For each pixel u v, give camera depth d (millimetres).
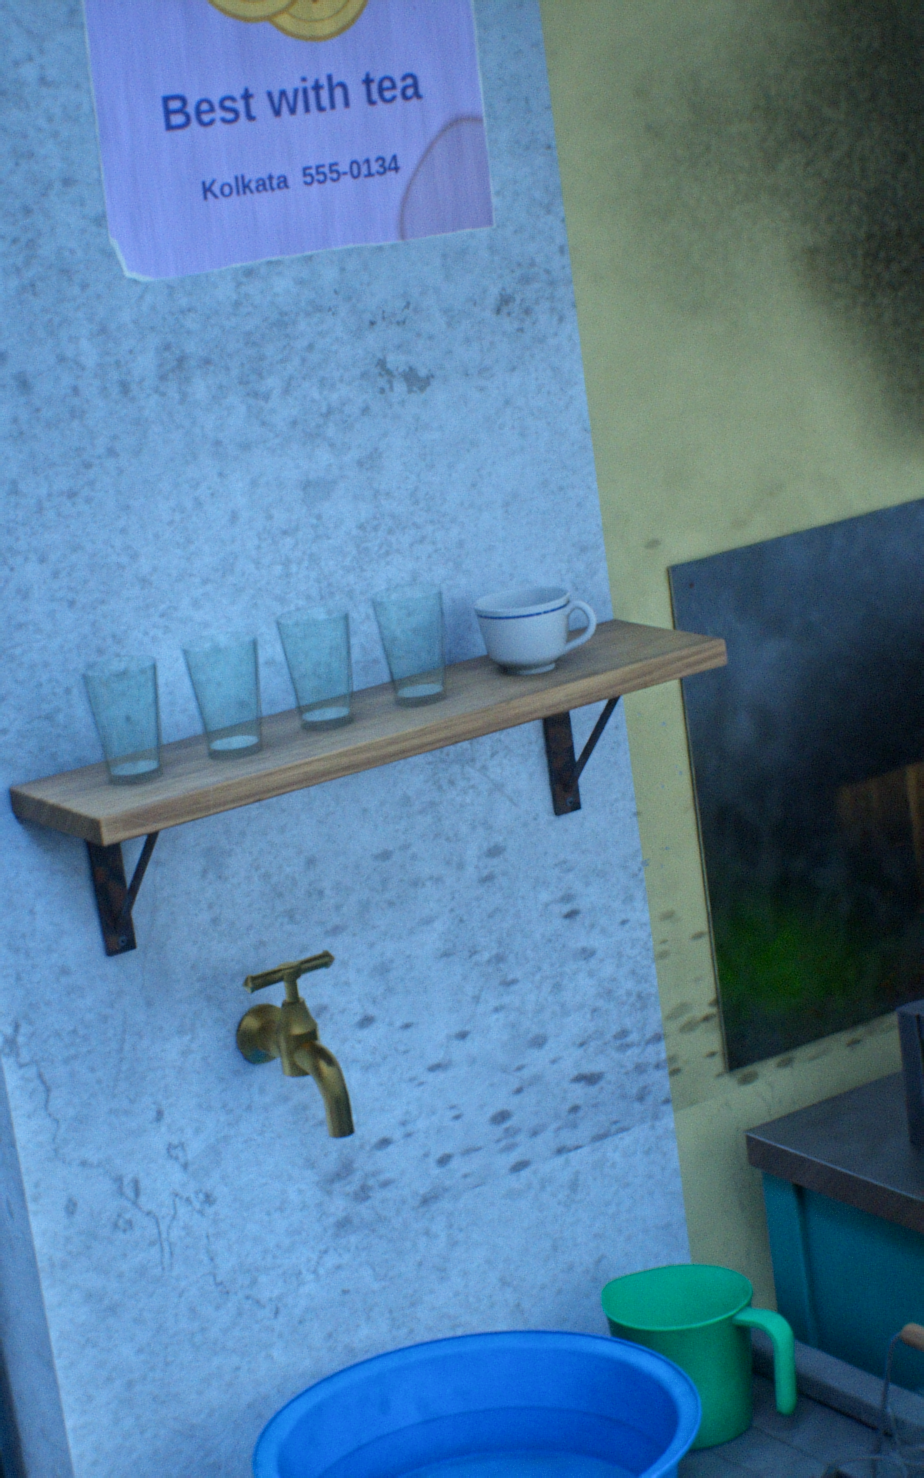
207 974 2553
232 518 2508
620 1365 2572
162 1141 2551
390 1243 2683
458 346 2599
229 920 2557
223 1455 2623
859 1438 2658
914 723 2910
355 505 2567
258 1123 2597
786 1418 2709
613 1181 2802
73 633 2448
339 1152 2643
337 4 2494
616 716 2735
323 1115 2630
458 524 2622
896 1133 2745
